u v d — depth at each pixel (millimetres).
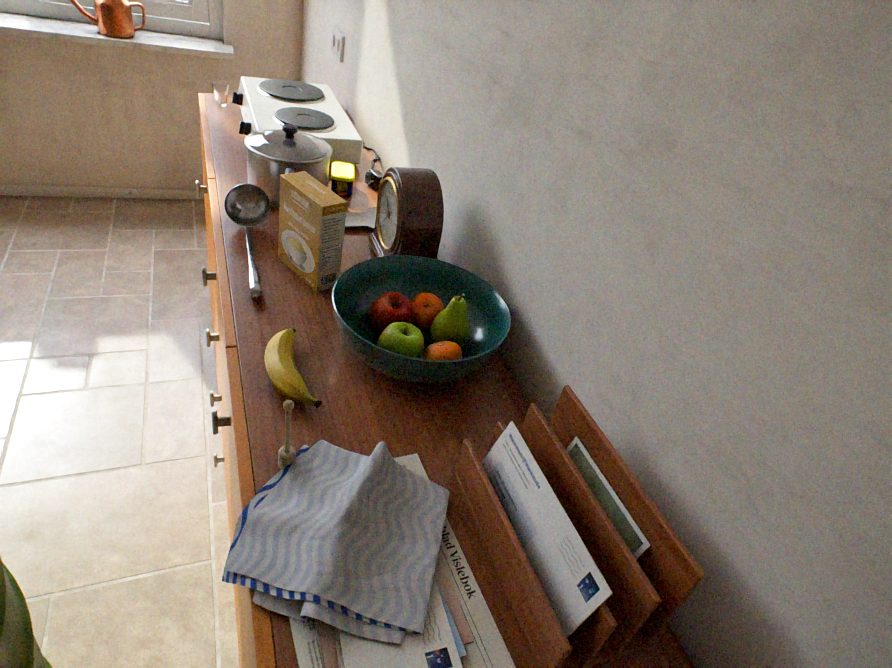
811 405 497
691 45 591
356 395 845
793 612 525
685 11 596
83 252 2317
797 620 522
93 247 2357
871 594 462
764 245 528
